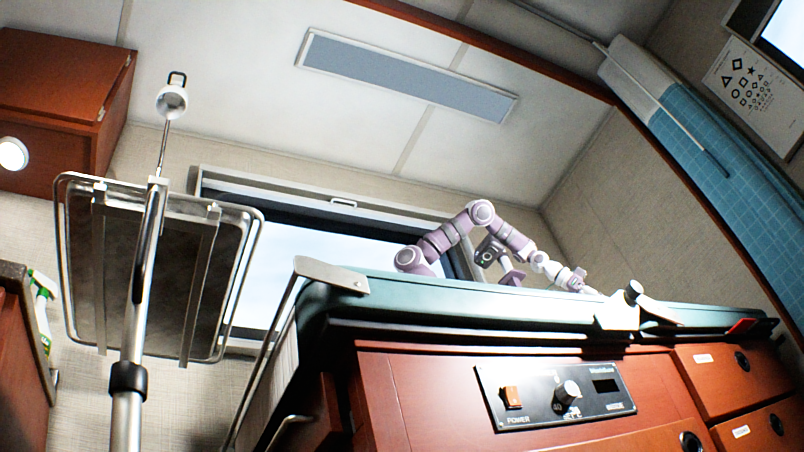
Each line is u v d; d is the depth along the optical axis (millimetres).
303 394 710
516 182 2407
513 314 727
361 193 2020
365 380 583
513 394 647
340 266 658
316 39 1685
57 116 1131
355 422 577
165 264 778
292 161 1981
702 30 1860
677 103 1662
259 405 768
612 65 2035
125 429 383
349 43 1737
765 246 1279
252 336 1303
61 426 863
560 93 2096
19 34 1284
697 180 1569
